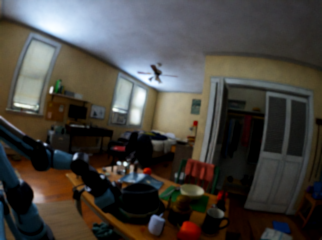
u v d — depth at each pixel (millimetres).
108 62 3279
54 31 1619
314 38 624
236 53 1869
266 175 1501
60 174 1676
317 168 937
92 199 513
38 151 179
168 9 1290
